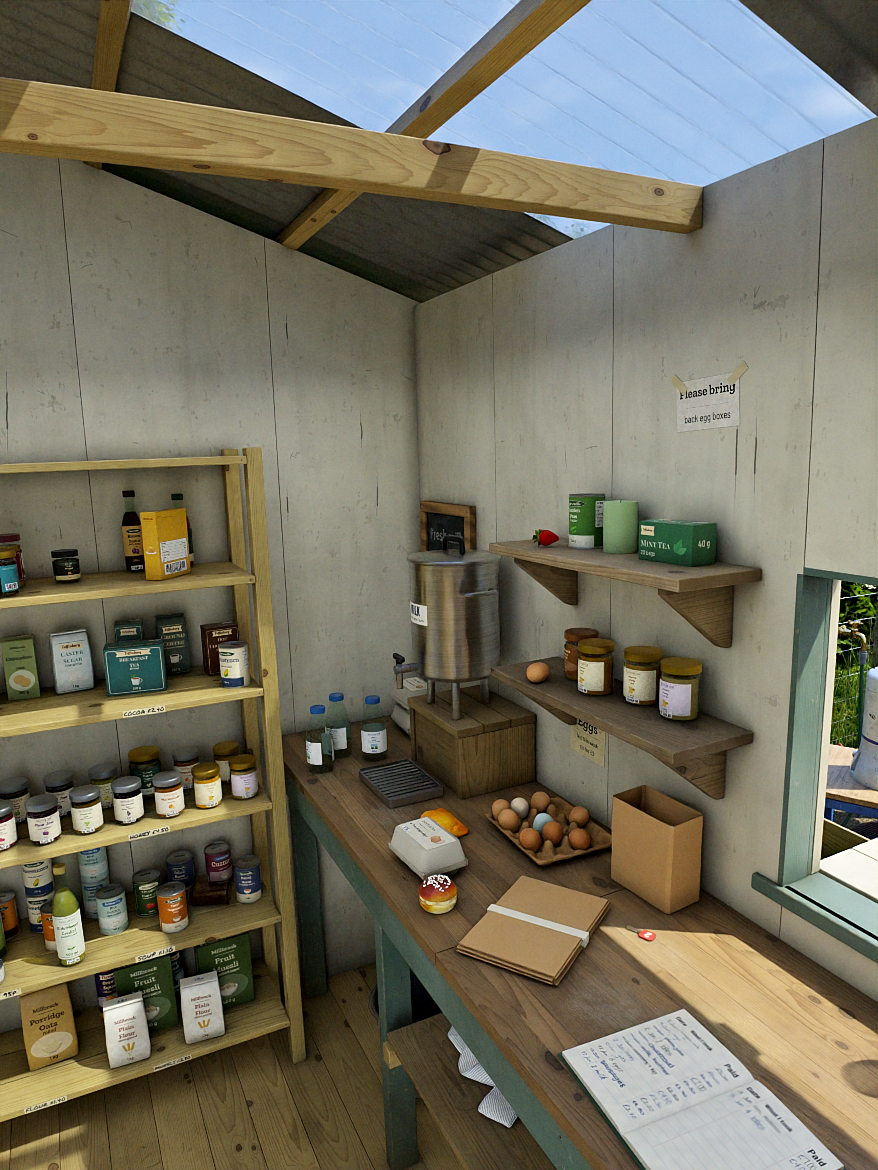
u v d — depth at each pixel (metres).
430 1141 1.969
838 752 2.173
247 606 2.255
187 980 2.125
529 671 1.657
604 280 1.580
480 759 1.936
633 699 1.500
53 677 2.023
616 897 1.490
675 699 1.400
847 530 1.150
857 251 1.084
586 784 1.831
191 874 2.254
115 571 2.108
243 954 2.254
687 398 1.410
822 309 1.145
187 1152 1.948
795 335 1.192
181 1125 2.031
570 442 1.745
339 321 2.293
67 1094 1.950
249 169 0.997
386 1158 1.922
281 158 1.006
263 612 1.993
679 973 1.267
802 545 1.224
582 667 1.569
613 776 1.734
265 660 2.015
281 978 2.540
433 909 1.448
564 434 1.762
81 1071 2.024
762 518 1.289
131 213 2.003
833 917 1.237
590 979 1.260
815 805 1.336
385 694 2.551
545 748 1.978
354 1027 2.382
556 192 1.194
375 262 2.276
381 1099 2.106
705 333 1.356
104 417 2.051
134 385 2.072
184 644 2.158
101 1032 2.167
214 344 2.147
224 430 2.195
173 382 2.115
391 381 2.395
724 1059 1.066
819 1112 0.985
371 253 2.247
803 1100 1.005
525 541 1.758
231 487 2.182
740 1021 1.153
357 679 2.498
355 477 2.391
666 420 1.466
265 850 2.396
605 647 1.545
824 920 1.243
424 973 1.408
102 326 2.015
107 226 1.983
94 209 1.963
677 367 1.425
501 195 1.154
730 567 1.318
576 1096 1.028
